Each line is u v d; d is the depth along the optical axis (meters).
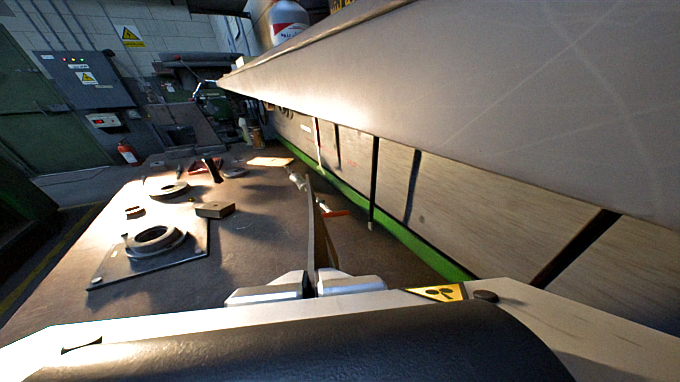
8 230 1.535
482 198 0.264
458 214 0.305
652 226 0.155
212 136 1.176
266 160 1.051
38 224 1.674
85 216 2.006
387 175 0.425
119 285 0.422
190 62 1.255
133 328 0.056
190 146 1.217
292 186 0.792
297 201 0.693
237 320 0.057
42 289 0.420
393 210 0.450
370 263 0.451
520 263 0.250
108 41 2.573
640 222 0.160
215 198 0.729
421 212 0.374
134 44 2.671
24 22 2.262
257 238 0.535
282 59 0.077
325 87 0.056
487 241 0.279
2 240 1.434
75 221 1.937
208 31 2.891
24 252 1.588
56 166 3.012
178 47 2.853
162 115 1.035
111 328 0.057
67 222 1.927
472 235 0.296
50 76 2.531
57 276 0.447
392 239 0.515
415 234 0.465
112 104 2.753
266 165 1.001
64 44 2.448
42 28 2.329
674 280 0.155
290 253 0.485
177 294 0.399
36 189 1.896
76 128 2.890
